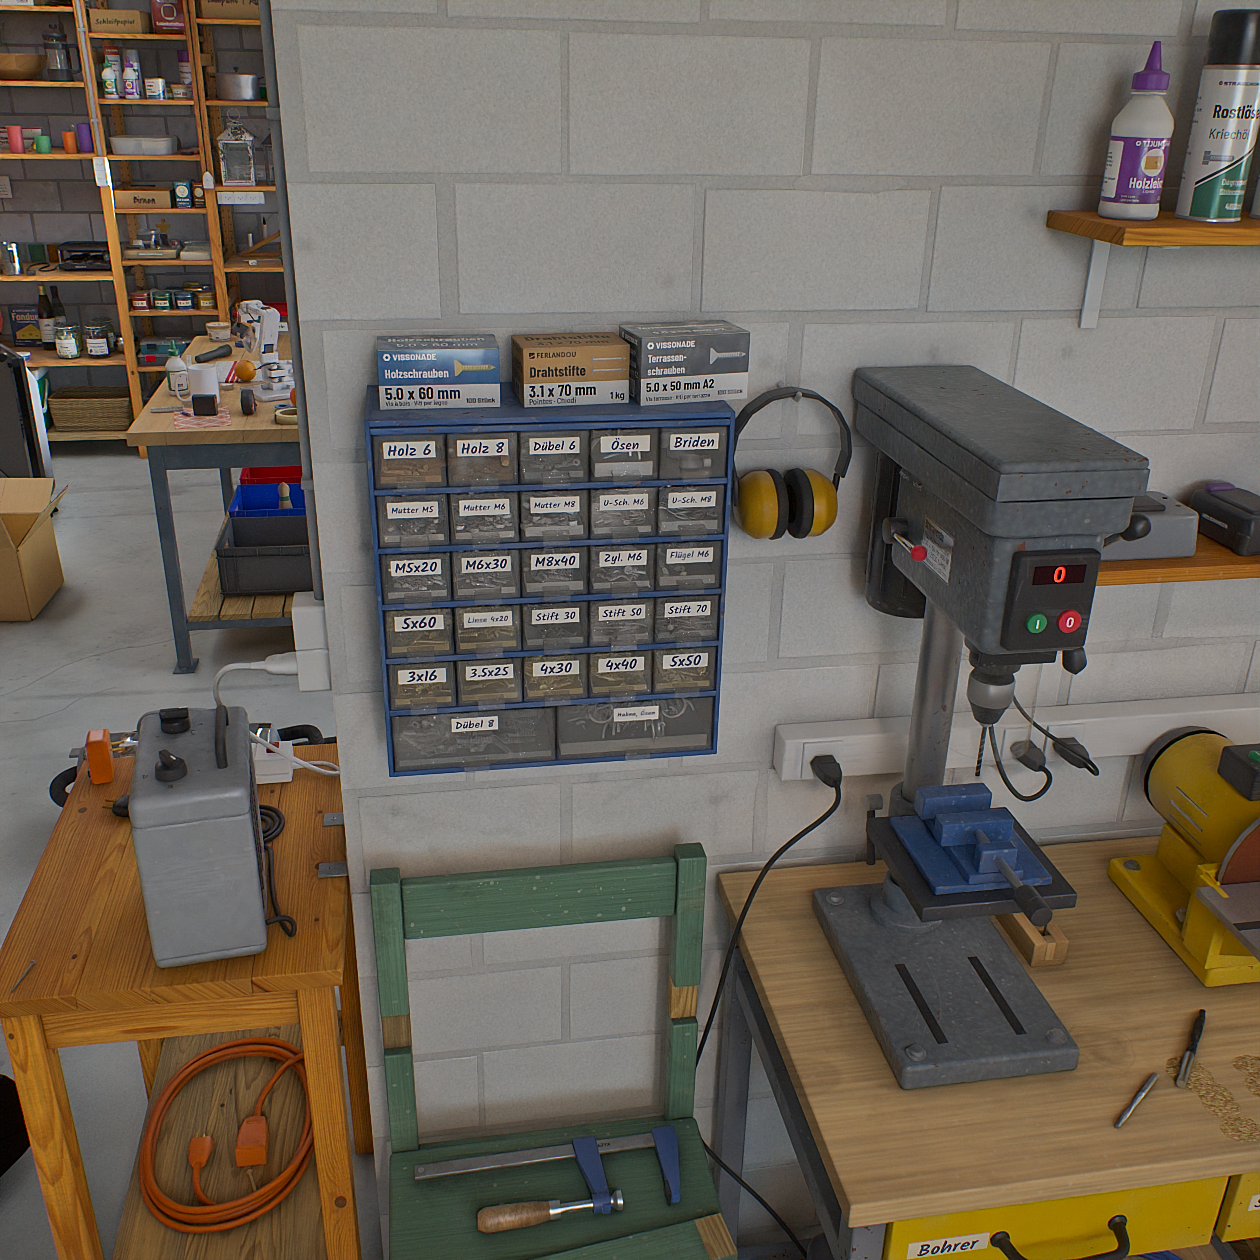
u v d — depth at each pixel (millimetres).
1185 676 1683
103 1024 1441
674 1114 1686
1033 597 1130
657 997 1756
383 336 1276
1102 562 1425
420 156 1254
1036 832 1752
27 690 3776
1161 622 1638
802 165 1322
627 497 1281
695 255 1342
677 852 1528
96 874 1597
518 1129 1815
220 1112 1889
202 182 6002
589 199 1298
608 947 1706
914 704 1417
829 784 1532
